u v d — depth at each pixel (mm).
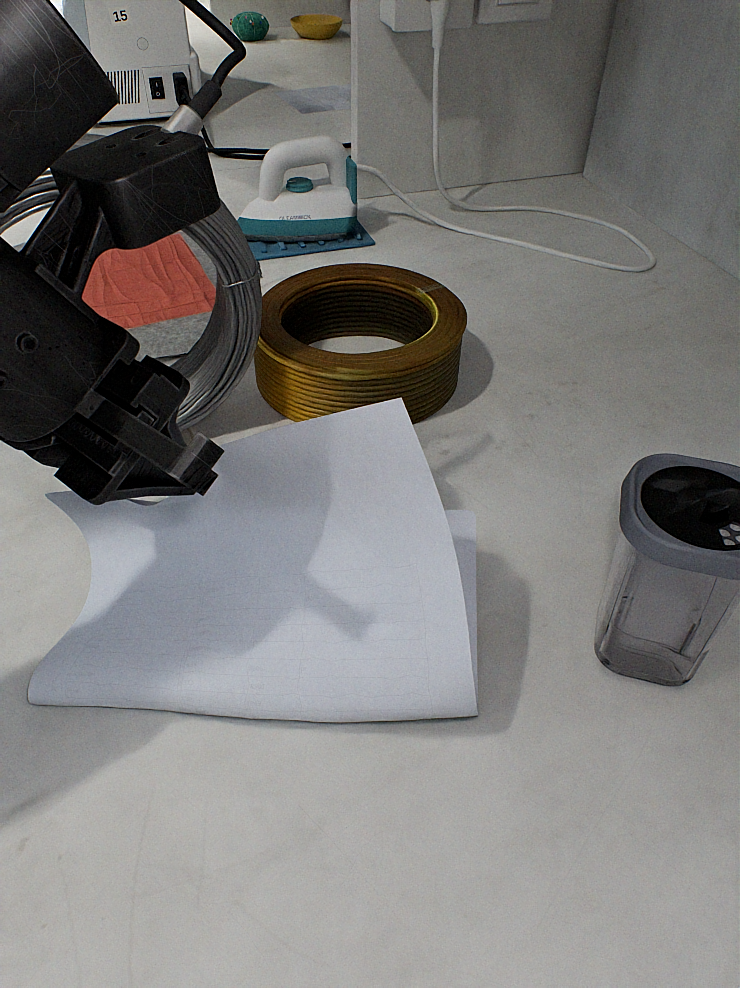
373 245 765
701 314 668
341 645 345
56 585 425
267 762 348
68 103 206
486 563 442
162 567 398
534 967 287
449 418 548
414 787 340
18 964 286
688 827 328
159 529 401
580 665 390
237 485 369
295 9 1521
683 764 350
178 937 293
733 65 671
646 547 312
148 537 404
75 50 197
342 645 344
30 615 409
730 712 370
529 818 330
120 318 623
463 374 591
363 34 745
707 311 672
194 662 353
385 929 296
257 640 355
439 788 340
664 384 584
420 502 320
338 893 306
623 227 807
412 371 504
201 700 348
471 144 858
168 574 395
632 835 325
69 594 420
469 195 869
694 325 653
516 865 315
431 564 327
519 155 886
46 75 197
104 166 260
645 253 757
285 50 1385
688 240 770
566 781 343
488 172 887
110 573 409
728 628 409
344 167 738
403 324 611
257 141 1001
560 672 386
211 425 538
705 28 691
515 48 803
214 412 549
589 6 800
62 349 256
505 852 319
